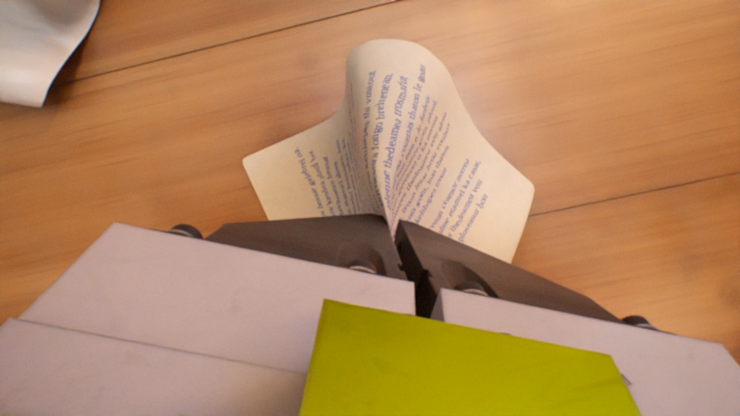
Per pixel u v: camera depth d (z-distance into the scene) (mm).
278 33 211
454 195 178
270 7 210
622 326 72
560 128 208
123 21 215
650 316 213
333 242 91
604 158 208
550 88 206
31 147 223
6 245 228
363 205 185
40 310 52
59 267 228
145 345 50
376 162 130
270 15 211
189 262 64
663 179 207
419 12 207
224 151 218
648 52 203
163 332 53
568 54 205
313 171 214
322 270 69
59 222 225
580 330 69
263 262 67
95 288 57
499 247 190
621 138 207
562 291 91
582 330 69
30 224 226
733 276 209
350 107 169
